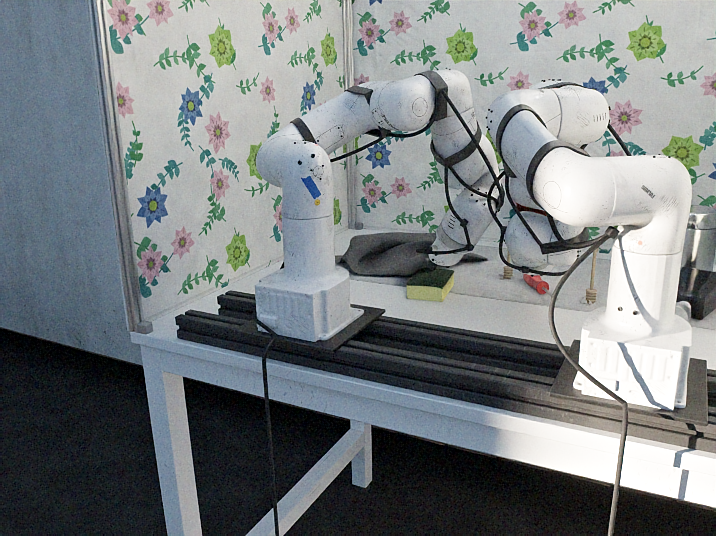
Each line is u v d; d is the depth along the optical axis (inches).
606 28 54.44
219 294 50.94
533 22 57.07
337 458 70.62
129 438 91.32
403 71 63.99
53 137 94.96
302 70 59.30
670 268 28.88
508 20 58.02
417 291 48.65
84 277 100.24
